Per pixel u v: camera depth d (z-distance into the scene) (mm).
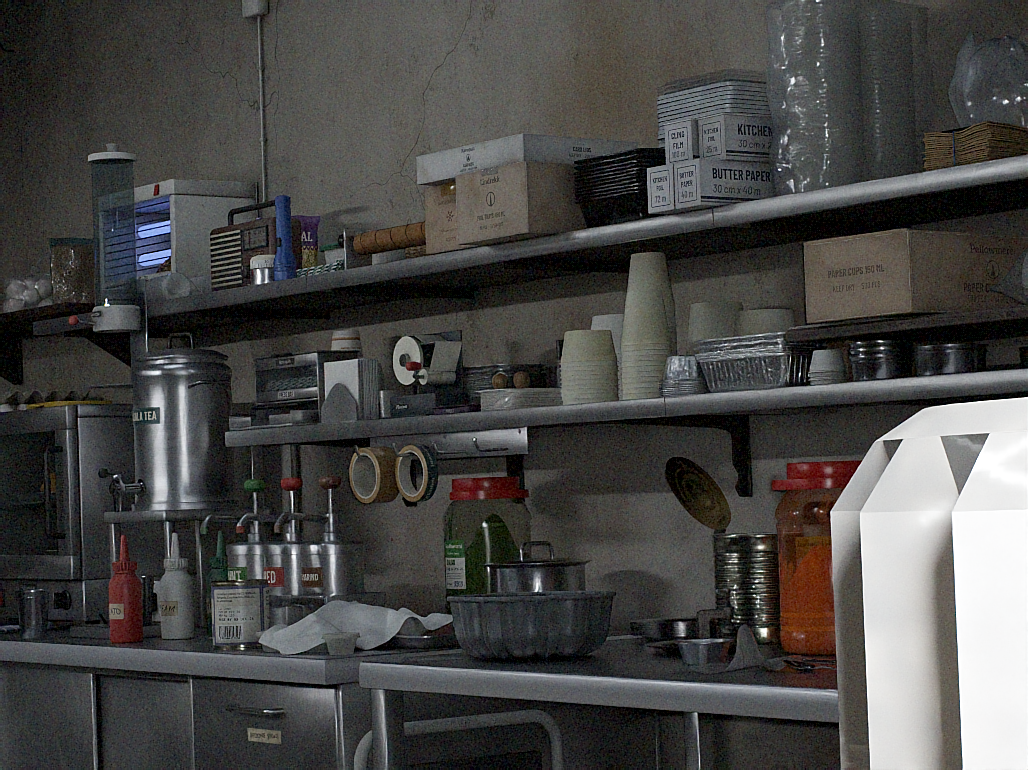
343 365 4664
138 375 4946
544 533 4699
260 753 4221
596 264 4366
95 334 5597
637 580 4481
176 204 5391
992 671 70
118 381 6043
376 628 4234
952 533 74
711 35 4317
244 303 5015
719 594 4004
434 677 3755
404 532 5070
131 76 5986
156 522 5240
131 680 4644
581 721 4318
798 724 4149
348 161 5231
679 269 4387
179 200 5396
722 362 3775
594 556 4579
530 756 4185
